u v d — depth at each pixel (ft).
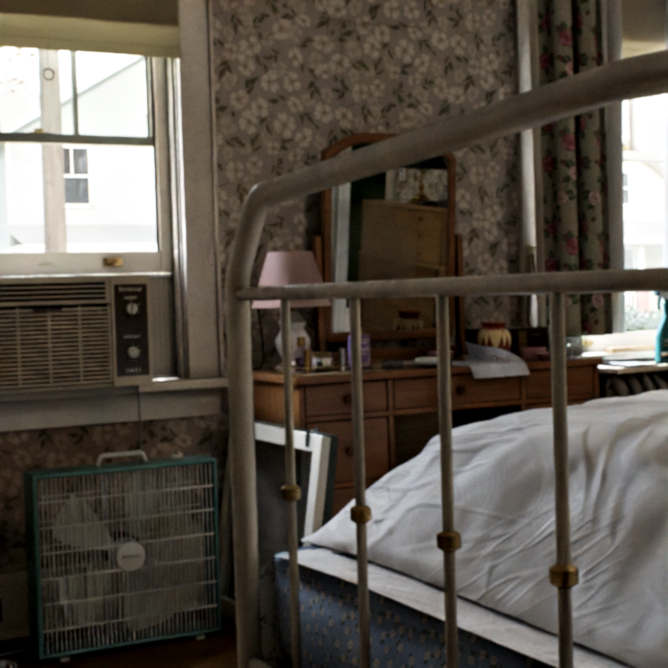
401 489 5.126
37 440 11.754
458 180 13.969
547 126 13.775
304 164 13.047
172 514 11.201
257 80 12.775
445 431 3.720
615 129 14.573
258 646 5.155
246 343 5.104
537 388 12.619
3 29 11.421
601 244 13.760
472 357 13.042
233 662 10.587
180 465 11.239
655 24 15.152
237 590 5.145
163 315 12.544
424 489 4.913
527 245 14.357
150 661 10.691
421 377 11.980
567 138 13.531
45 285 11.269
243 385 5.099
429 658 4.092
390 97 13.531
